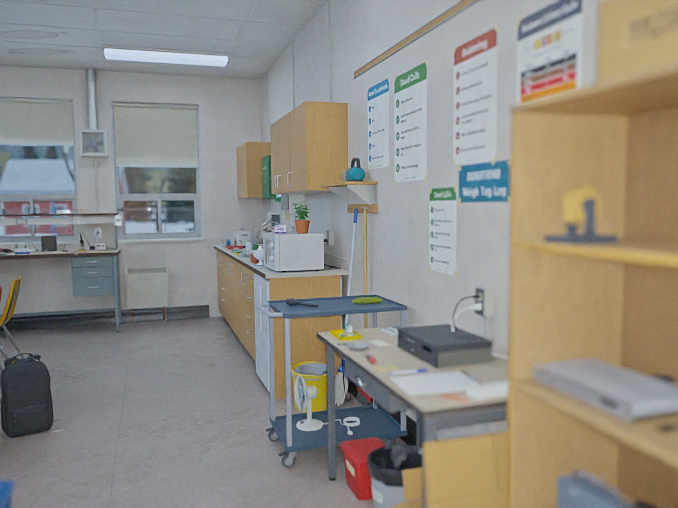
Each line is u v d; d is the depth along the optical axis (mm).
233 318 6032
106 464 3161
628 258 1272
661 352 1666
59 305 6846
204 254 7311
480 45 2528
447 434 2943
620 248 1366
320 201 4963
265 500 2754
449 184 2833
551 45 2089
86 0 4507
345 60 4223
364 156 3924
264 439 3478
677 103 1528
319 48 4833
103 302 6991
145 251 7095
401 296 3424
